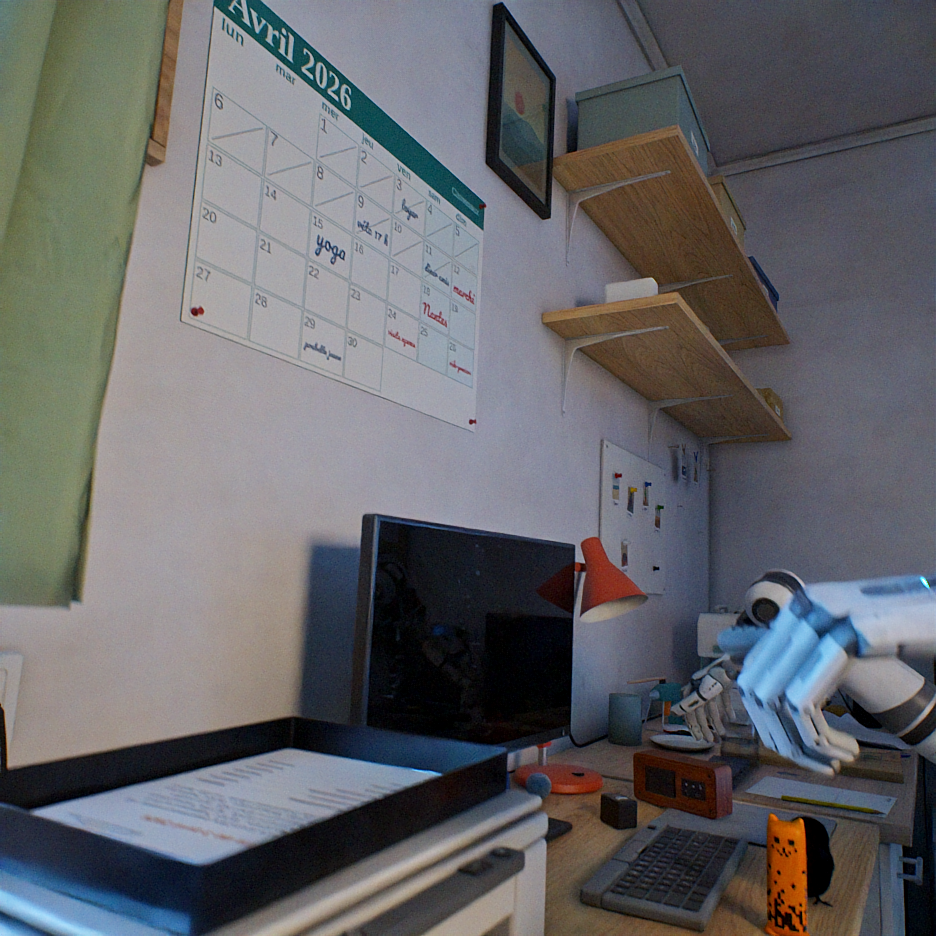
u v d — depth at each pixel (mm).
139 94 461
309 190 973
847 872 920
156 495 767
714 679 1033
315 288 976
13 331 421
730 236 1880
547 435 1569
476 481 1315
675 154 1540
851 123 2578
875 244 2576
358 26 1078
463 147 1318
